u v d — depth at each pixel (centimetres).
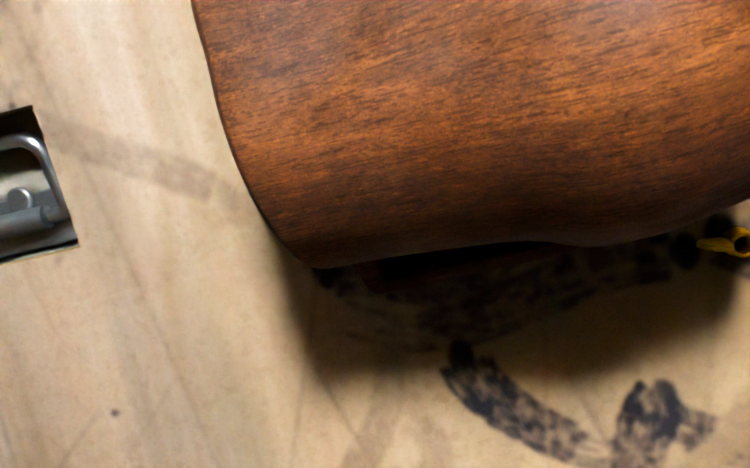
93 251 35.7
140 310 36.0
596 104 18.5
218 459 37.0
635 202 20.3
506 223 22.0
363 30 20.0
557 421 33.9
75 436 38.0
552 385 33.6
